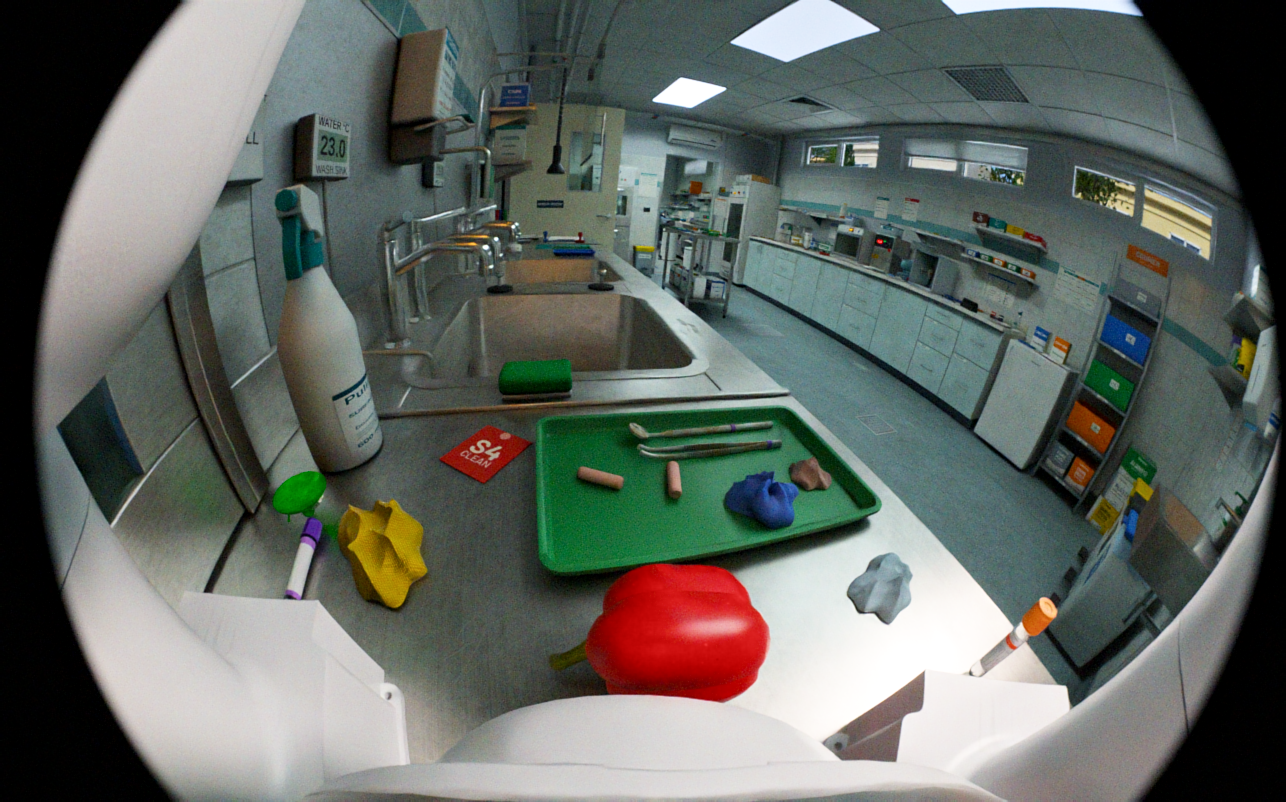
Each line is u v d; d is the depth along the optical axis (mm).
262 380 241
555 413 403
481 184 1310
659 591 156
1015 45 729
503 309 837
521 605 205
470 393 422
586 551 247
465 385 435
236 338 207
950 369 2550
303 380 219
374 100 381
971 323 2295
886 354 3256
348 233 425
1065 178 1414
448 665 158
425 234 823
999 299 2377
